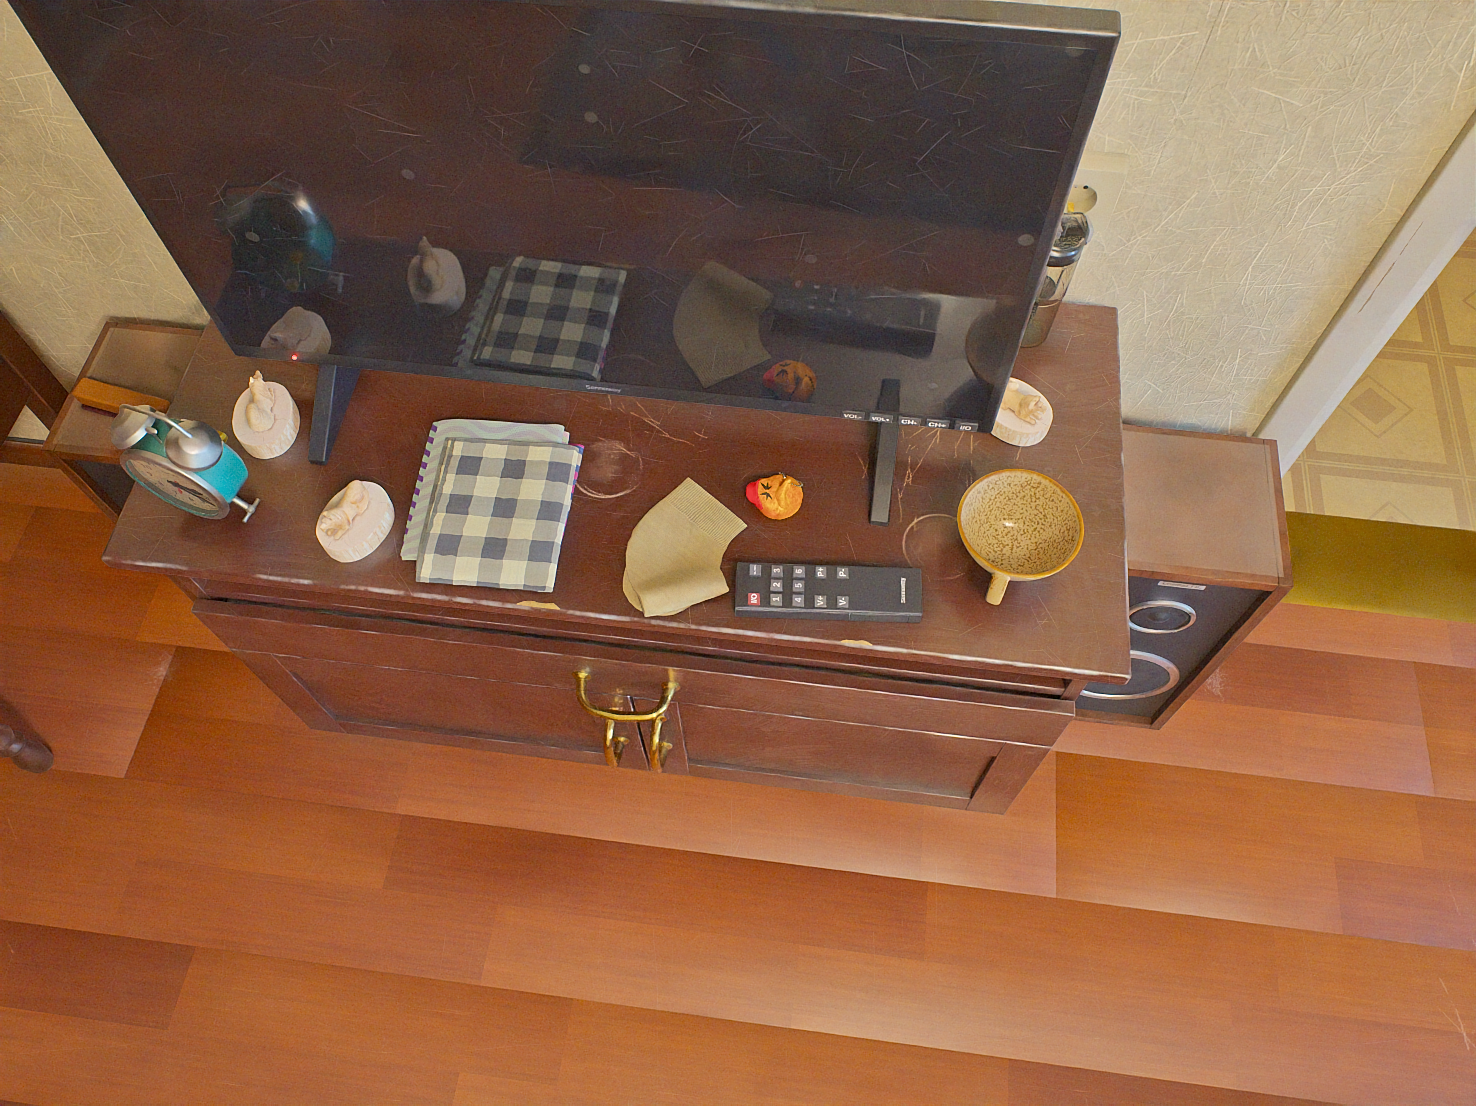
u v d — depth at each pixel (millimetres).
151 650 1671
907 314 917
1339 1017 1425
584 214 865
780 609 994
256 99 806
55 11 761
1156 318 1217
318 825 1546
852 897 1497
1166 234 1111
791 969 1455
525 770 1582
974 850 1526
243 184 883
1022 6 688
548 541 1028
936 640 999
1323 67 932
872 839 1534
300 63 773
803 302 920
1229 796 1560
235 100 809
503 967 1457
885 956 1462
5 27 1071
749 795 1564
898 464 1087
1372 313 1151
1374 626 1682
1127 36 930
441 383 1135
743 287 914
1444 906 1489
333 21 739
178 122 835
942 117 744
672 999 1438
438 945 1470
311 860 1523
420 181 856
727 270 899
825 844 1531
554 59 743
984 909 1489
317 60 769
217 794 1567
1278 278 1144
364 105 798
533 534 1031
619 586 1026
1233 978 1447
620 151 805
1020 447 1096
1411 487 1798
